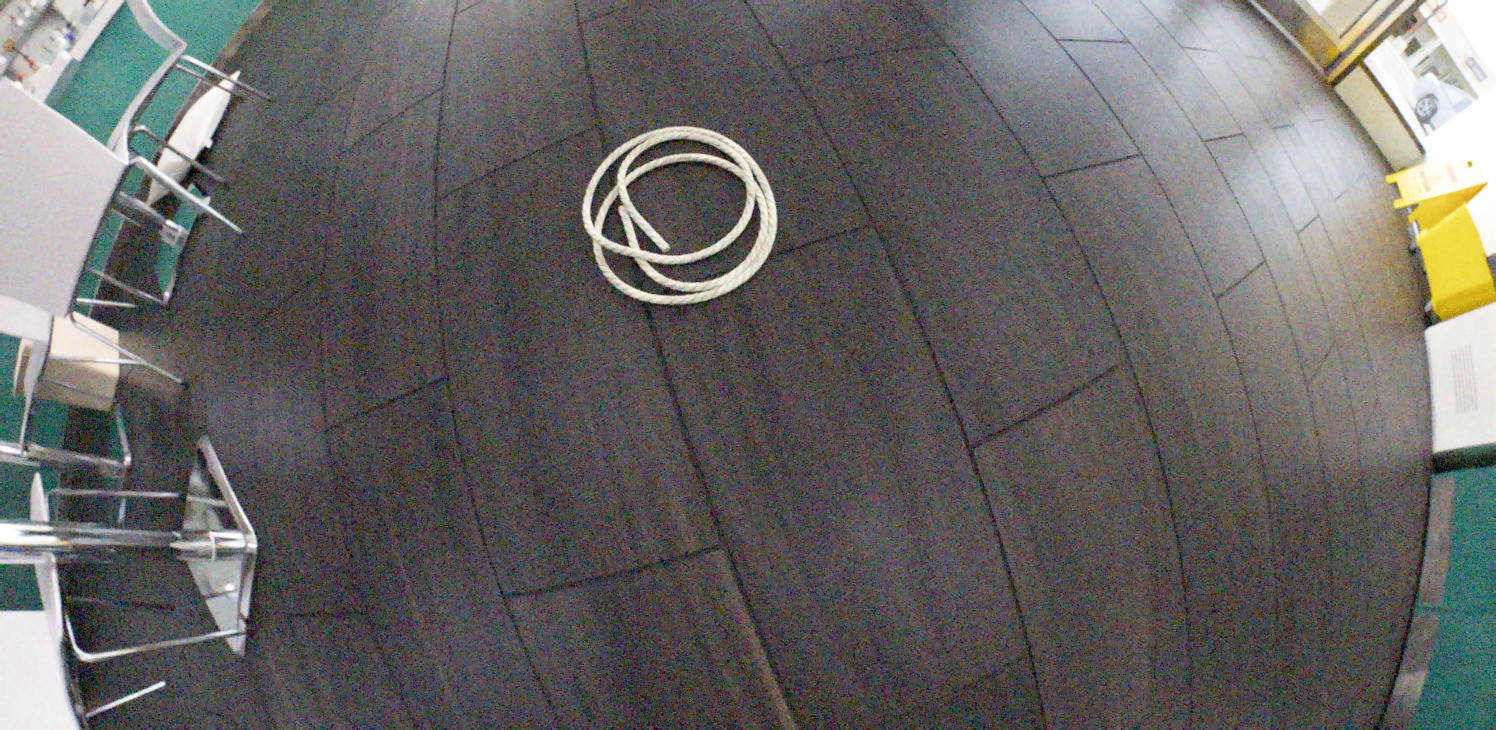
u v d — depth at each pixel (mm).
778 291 602
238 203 724
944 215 628
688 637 494
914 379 570
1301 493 473
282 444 551
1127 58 747
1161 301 590
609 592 509
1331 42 757
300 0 1093
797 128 669
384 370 586
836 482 541
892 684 469
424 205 659
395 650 467
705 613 502
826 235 621
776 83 694
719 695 471
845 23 737
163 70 376
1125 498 515
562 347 589
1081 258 610
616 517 534
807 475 544
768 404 567
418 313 608
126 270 747
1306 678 331
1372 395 502
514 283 615
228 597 426
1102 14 794
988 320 587
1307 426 509
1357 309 573
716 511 535
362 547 511
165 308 631
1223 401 541
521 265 621
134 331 646
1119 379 561
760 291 603
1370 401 498
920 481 538
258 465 538
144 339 632
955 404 561
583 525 531
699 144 664
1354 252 624
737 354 583
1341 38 686
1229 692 381
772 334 588
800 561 518
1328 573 403
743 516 533
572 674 476
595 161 663
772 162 653
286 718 383
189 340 618
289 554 496
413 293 617
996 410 557
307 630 457
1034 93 697
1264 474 498
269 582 475
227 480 520
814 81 695
